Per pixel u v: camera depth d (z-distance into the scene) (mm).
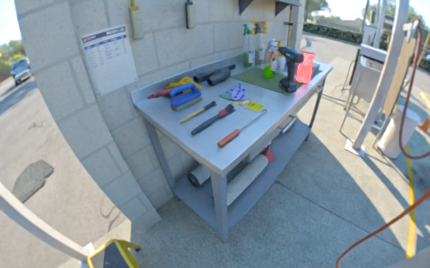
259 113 676
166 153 1110
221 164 470
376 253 786
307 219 1136
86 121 560
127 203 870
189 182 1239
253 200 1107
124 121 796
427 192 223
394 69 1058
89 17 470
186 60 938
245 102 747
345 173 1451
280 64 1028
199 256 961
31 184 1230
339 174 1450
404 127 1283
